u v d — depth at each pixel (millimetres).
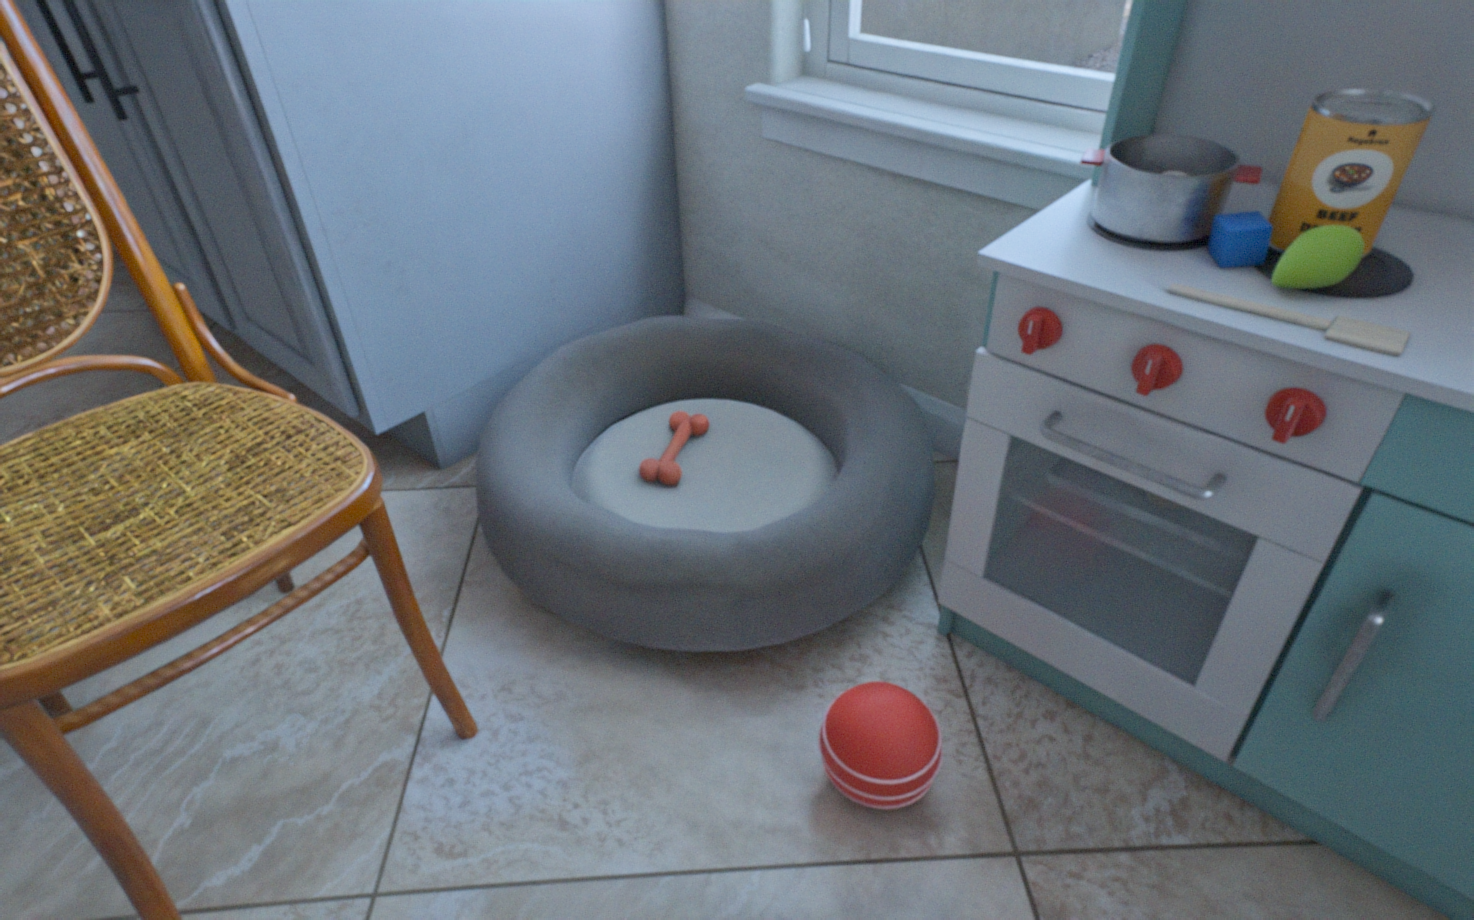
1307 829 887
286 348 1309
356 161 1104
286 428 851
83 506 779
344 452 819
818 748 977
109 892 881
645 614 996
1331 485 691
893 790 858
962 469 931
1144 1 799
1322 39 817
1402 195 830
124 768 987
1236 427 719
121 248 860
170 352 1689
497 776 961
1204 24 869
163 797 957
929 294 1276
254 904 865
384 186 1142
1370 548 694
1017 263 773
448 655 1094
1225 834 893
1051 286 761
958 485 945
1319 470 697
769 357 1354
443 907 854
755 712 1016
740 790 940
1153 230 777
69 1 1110
